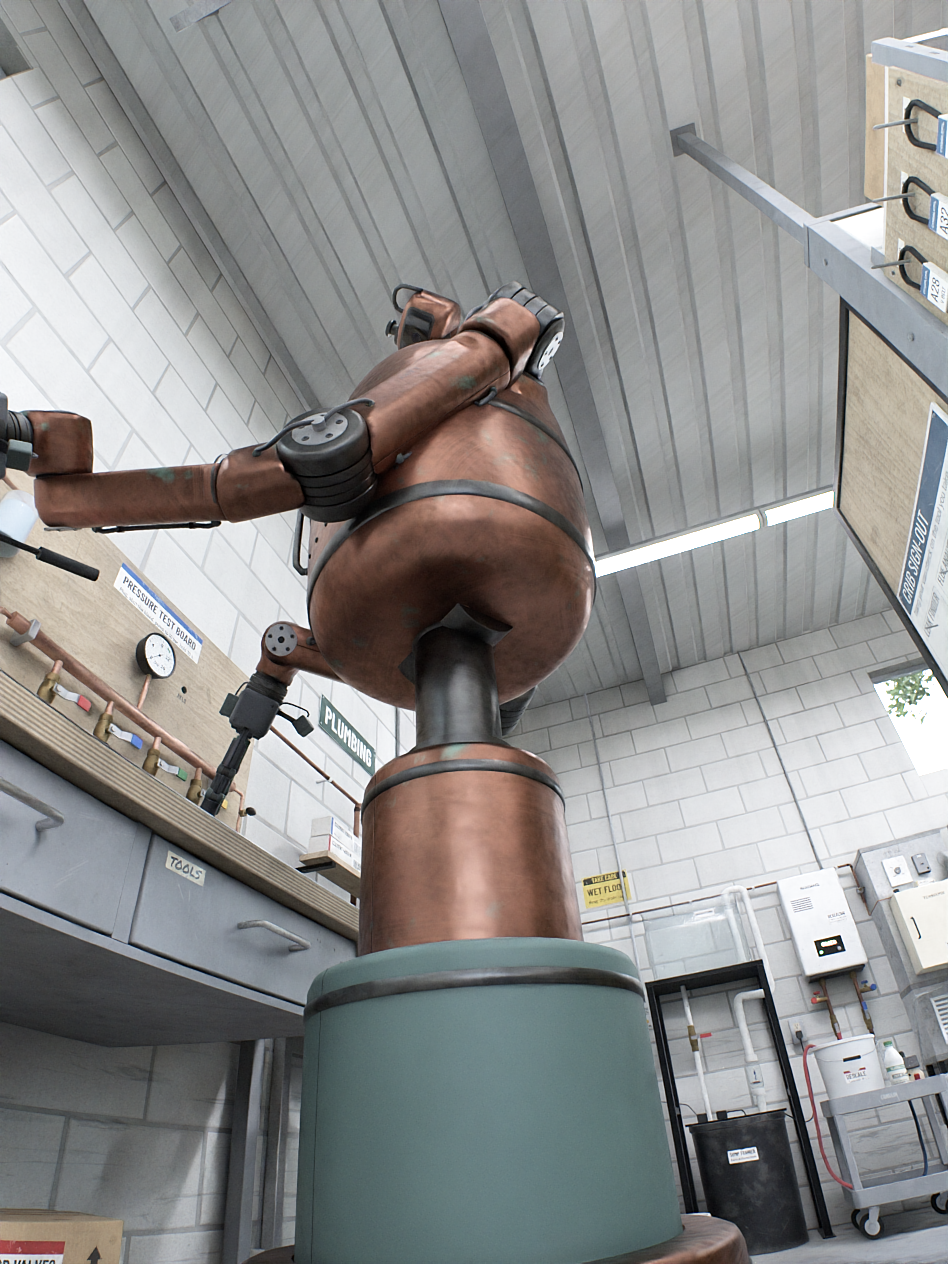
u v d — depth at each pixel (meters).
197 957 0.723
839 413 1.710
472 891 0.520
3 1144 0.902
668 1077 3.052
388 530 0.717
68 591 1.253
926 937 2.881
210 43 1.979
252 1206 1.285
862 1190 2.257
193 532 1.962
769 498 3.688
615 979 0.475
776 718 4.356
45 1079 1.018
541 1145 0.373
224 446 2.273
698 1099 3.196
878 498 1.643
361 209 2.466
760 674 4.596
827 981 3.316
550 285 2.490
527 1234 0.340
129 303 1.906
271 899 0.893
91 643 1.279
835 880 3.471
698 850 4.019
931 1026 2.781
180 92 2.091
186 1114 1.285
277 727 2.131
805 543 3.974
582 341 2.930
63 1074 1.055
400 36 2.031
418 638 0.798
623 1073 0.429
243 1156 1.323
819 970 3.232
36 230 1.555
